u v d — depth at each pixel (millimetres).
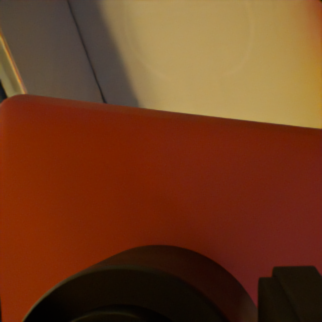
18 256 130
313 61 339
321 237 117
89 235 124
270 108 359
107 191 125
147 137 126
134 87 382
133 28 366
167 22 357
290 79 348
